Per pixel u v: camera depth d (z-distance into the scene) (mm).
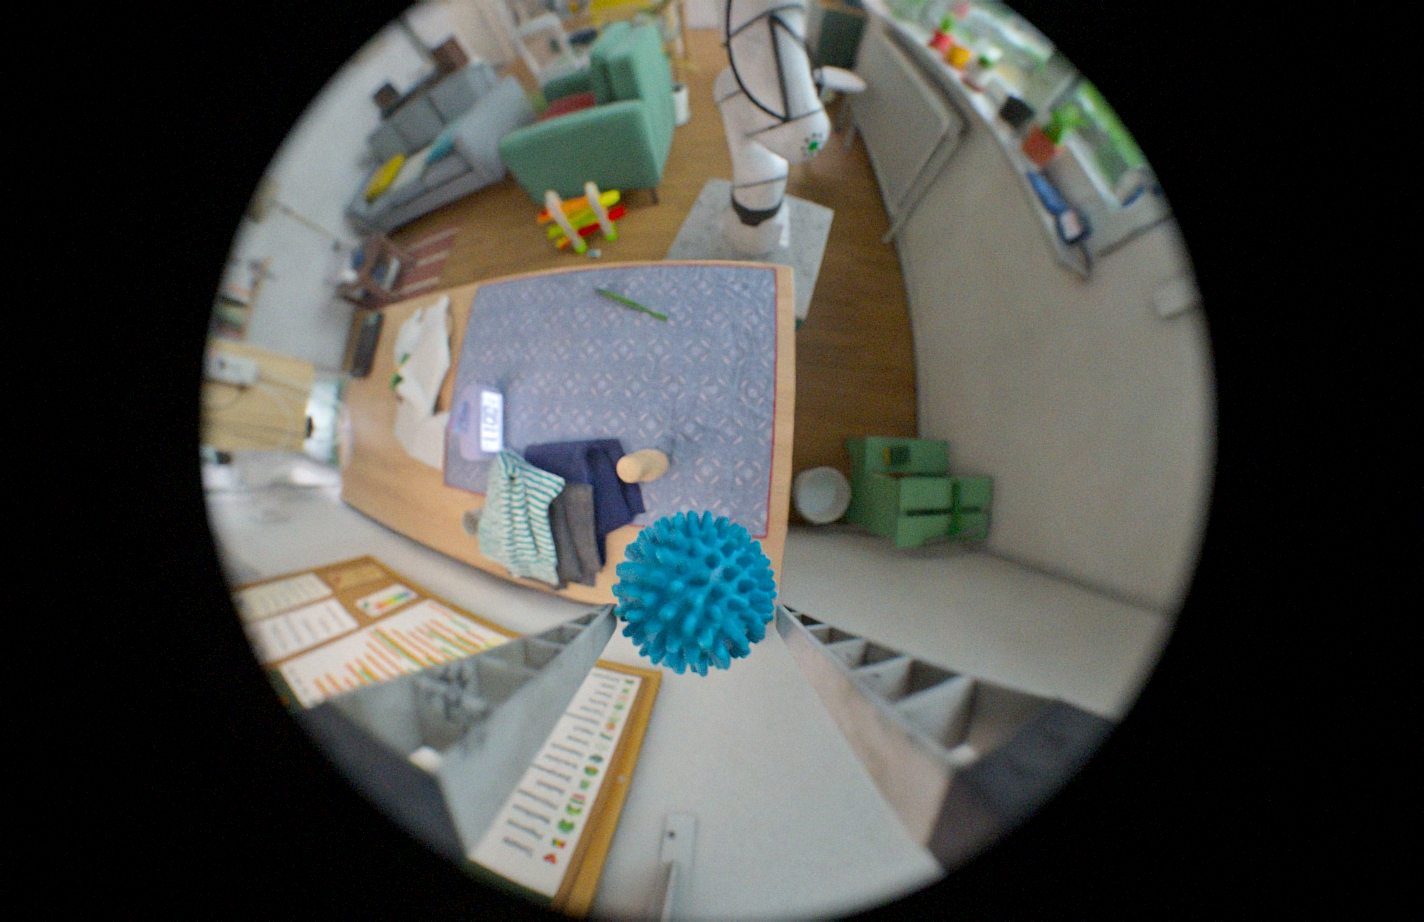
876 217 1266
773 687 276
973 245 716
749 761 168
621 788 123
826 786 130
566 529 385
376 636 177
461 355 487
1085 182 239
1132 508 223
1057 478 443
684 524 114
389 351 515
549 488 370
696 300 464
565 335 473
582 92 939
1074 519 371
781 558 415
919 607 431
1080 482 371
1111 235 225
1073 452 400
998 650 245
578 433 453
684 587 82
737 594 85
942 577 545
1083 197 262
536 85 1718
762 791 133
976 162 575
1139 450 222
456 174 1127
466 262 1405
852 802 109
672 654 76
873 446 925
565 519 396
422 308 518
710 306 462
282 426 323
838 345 1201
